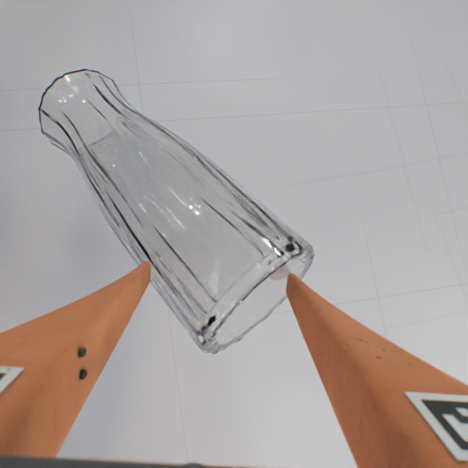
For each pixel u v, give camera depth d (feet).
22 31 1.042
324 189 1.108
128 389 0.936
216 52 1.125
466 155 1.205
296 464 0.970
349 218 1.105
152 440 0.926
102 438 0.909
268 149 1.100
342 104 1.164
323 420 0.998
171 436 0.934
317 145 1.128
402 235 1.123
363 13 1.232
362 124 1.163
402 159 1.165
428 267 1.119
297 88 1.148
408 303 1.091
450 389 0.249
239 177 1.072
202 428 0.948
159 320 0.974
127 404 0.930
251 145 1.094
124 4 1.104
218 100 1.101
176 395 0.951
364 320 1.061
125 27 1.092
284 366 1.005
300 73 1.158
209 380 0.970
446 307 1.107
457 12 1.294
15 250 0.947
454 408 0.227
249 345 1.000
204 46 1.122
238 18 1.156
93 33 1.074
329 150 1.131
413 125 1.192
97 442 0.906
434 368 0.280
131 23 1.097
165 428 0.935
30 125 1.004
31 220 0.965
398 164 1.160
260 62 1.143
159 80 1.082
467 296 1.124
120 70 1.069
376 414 0.246
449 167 1.187
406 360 0.289
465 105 1.236
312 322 0.416
